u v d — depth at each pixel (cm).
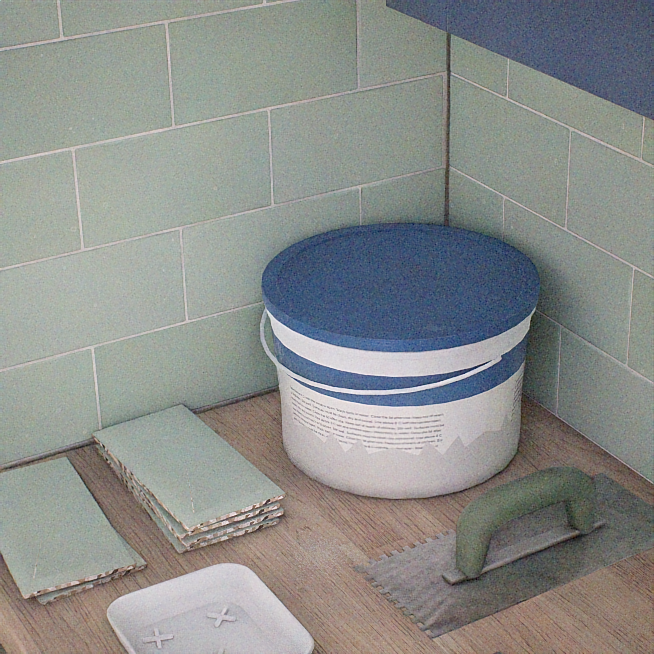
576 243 150.6
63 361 153.6
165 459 149.2
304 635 126.1
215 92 150.6
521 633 129.8
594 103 143.2
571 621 131.0
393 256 155.1
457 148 165.1
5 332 149.2
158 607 132.3
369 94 159.3
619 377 149.8
